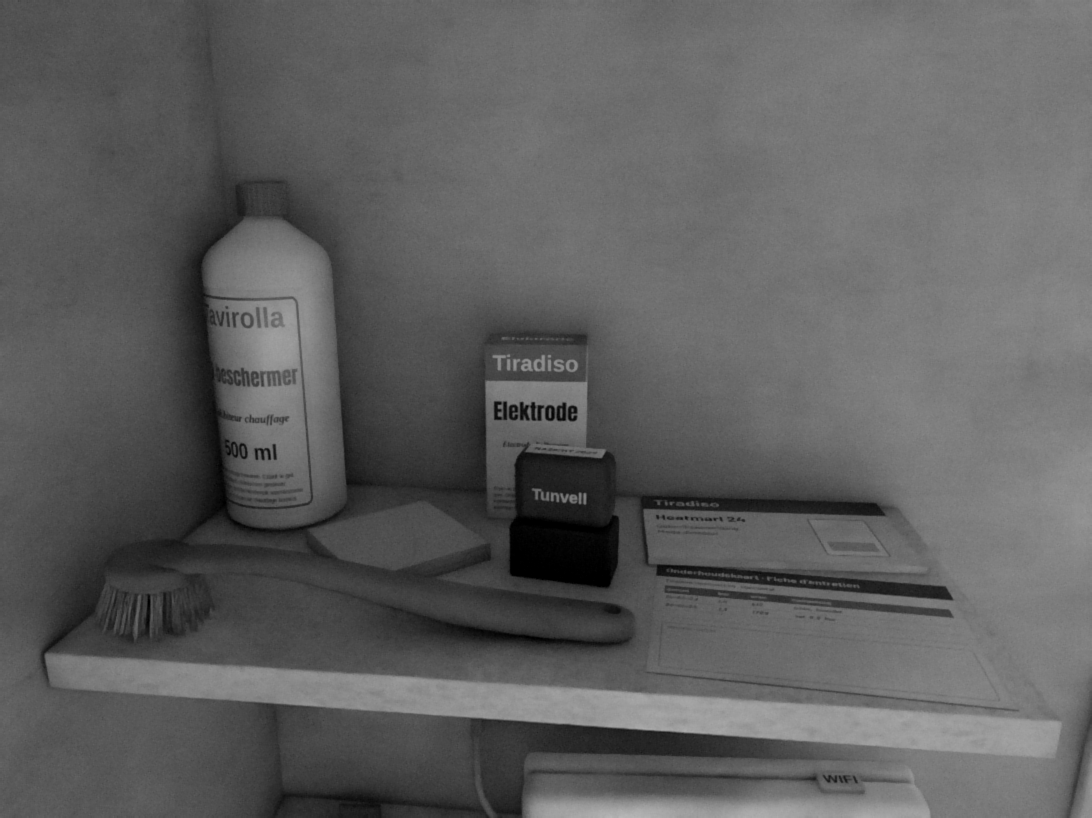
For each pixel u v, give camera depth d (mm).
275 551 387
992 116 472
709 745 603
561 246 518
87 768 412
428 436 562
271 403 472
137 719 454
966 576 548
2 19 342
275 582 438
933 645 380
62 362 385
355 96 507
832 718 340
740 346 523
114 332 423
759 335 520
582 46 485
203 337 511
